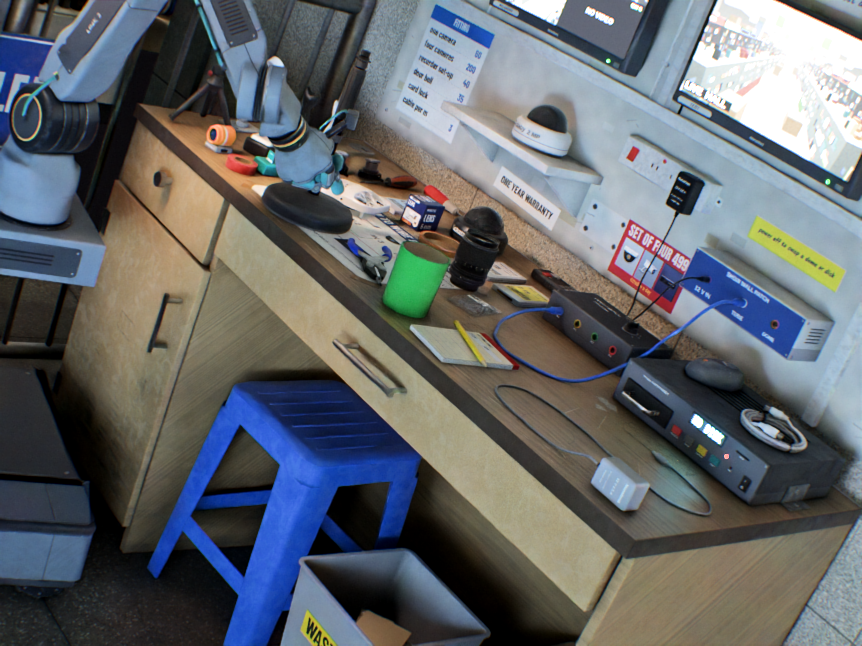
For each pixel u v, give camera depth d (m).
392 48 2.828
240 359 2.409
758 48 1.994
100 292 2.557
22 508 2.129
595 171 2.346
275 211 2.134
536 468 1.637
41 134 1.983
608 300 2.335
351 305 1.934
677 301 2.194
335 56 2.881
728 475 1.766
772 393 2.038
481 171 2.573
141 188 2.451
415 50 2.741
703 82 2.078
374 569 2.280
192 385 2.373
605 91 2.333
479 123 2.364
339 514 2.807
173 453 2.431
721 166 2.131
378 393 1.887
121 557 2.472
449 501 2.558
